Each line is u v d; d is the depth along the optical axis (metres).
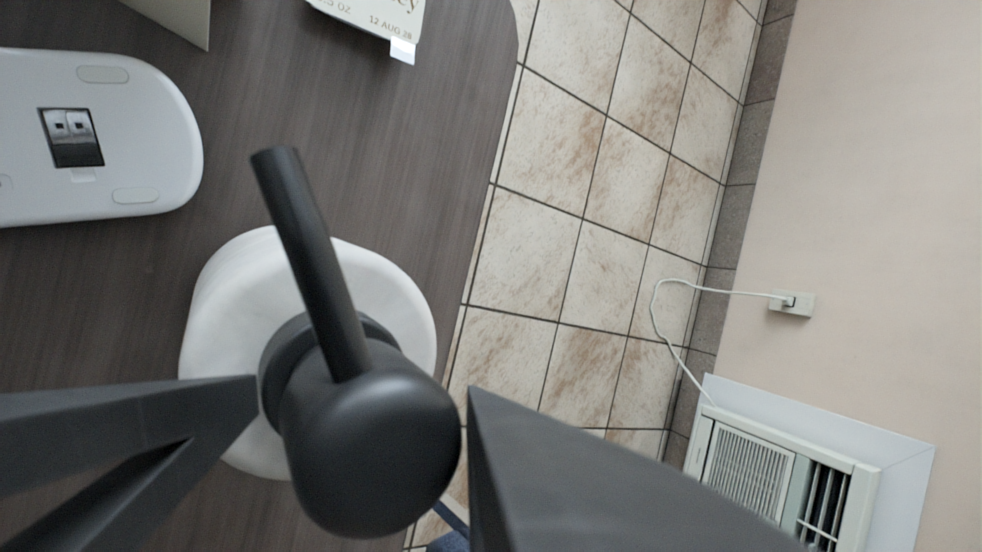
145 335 0.183
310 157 0.209
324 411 0.066
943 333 1.109
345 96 0.214
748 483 1.327
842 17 1.462
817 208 1.408
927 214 1.181
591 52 1.255
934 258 1.152
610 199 1.363
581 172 1.286
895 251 1.222
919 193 1.204
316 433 0.065
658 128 1.445
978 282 1.076
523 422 0.059
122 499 0.066
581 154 1.278
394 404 0.068
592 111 1.282
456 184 0.251
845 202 1.346
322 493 0.064
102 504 0.065
